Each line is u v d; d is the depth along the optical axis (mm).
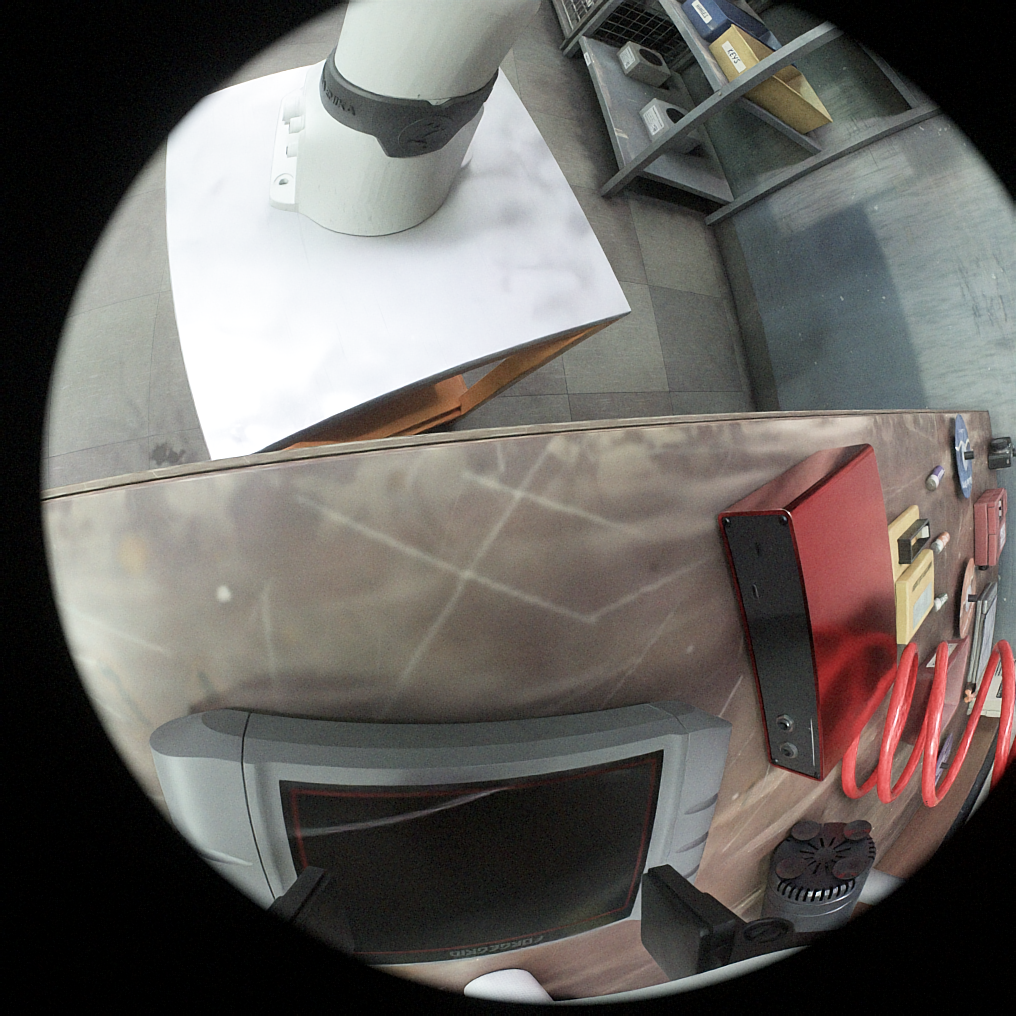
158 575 110
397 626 152
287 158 269
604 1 926
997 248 612
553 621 181
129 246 566
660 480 213
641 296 1206
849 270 1018
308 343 291
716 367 1320
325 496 145
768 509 196
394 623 152
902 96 653
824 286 1102
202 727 92
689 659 214
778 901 204
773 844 251
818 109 762
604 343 1131
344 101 185
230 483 128
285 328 282
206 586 120
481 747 132
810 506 194
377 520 153
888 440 350
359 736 122
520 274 377
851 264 1007
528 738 143
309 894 59
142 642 103
